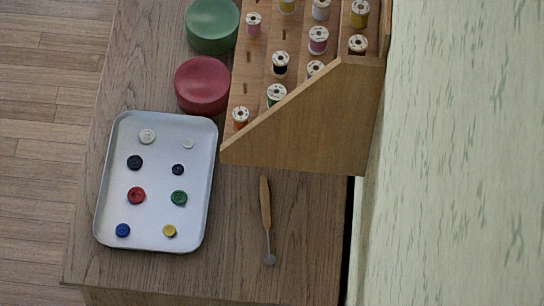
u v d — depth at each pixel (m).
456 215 0.556
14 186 2.677
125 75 1.753
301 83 1.334
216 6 1.768
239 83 1.479
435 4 0.752
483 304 0.451
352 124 1.317
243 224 1.625
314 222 1.630
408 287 0.753
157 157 1.675
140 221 1.619
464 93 0.569
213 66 1.709
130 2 1.827
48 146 2.737
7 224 2.624
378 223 1.098
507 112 0.439
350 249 1.614
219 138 1.698
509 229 0.412
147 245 1.600
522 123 0.406
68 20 2.936
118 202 1.634
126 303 1.675
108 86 1.741
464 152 0.549
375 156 1.246
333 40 1.367
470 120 0.539
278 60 1.387
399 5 1.091
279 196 1.650
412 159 0.813
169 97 1.734
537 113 0.380
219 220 1.627
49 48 2.888
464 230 0.524
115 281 1.573
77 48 2.890
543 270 0.348
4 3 2.960
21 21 2.930
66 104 2.801
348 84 1.240
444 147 0.631
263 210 1.623
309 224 1.628
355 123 1.314
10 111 2.786
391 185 0.983
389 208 0.981
